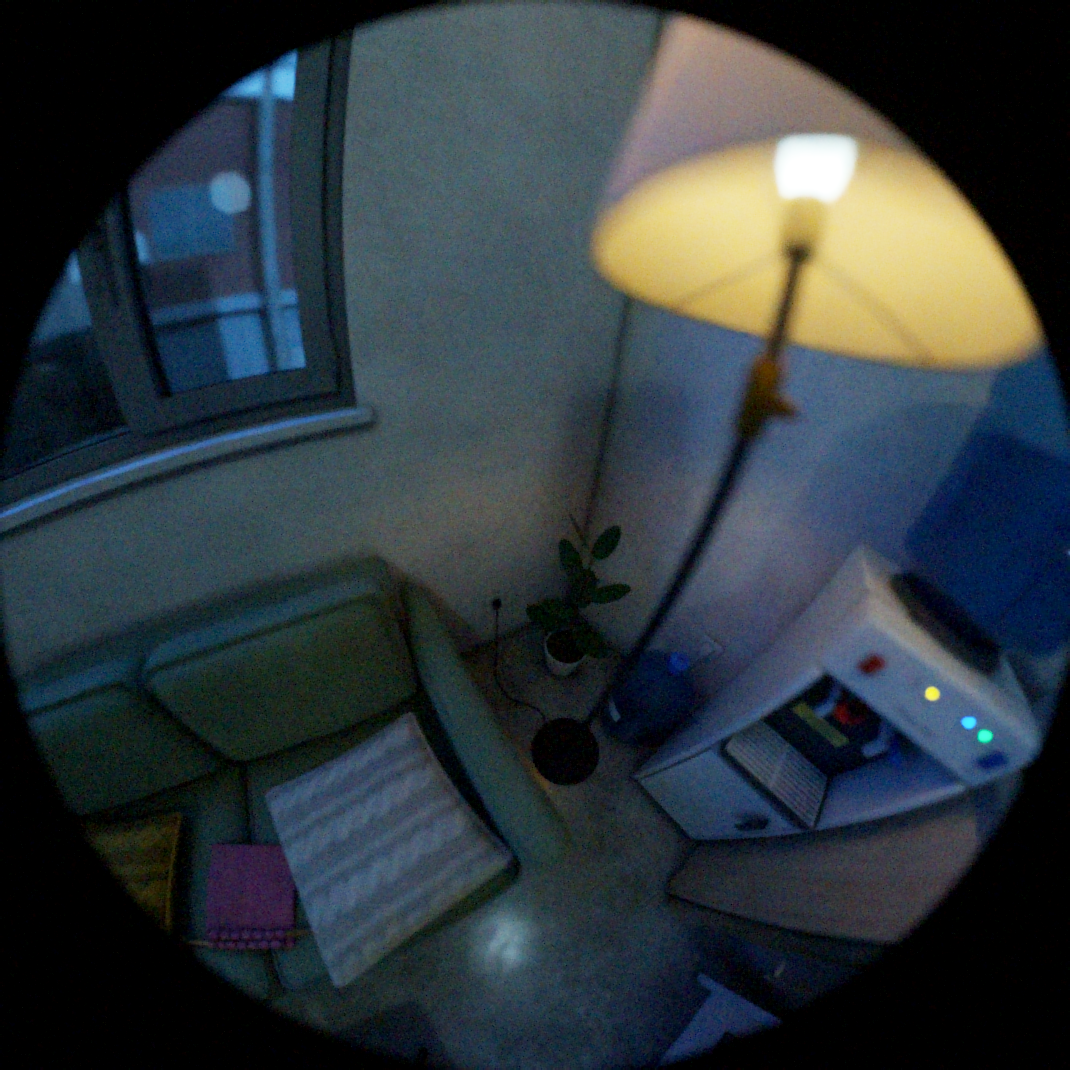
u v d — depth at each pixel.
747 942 0.184
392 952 0.186
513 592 1.149
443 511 0.746
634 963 0.301
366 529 0.630
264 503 0.443
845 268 0.142
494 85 0.193
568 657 1.058
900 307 0.114
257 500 0.431
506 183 0.349
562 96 0.242
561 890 0.485
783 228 0.107
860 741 0.276
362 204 0.265
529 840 0.297
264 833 0.275
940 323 0.084
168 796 0.233
